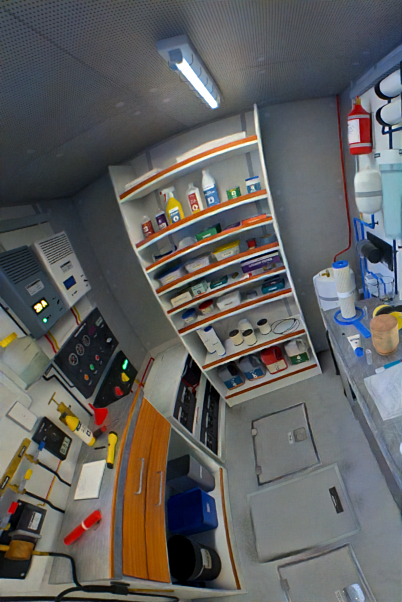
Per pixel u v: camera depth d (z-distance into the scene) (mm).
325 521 1216
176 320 1209
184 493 1047
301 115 937
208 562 808
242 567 961
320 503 1291
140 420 706
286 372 1931
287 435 1622
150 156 604
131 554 340
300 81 610
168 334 1396
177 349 1398
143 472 611
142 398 761
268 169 1100
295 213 1379
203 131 710
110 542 284
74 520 269
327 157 1210
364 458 1509
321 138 1103
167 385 1145
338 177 1336
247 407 1791
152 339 1331
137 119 280
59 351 420
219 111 623
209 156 712
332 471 1440
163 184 761
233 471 1398
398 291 1199
